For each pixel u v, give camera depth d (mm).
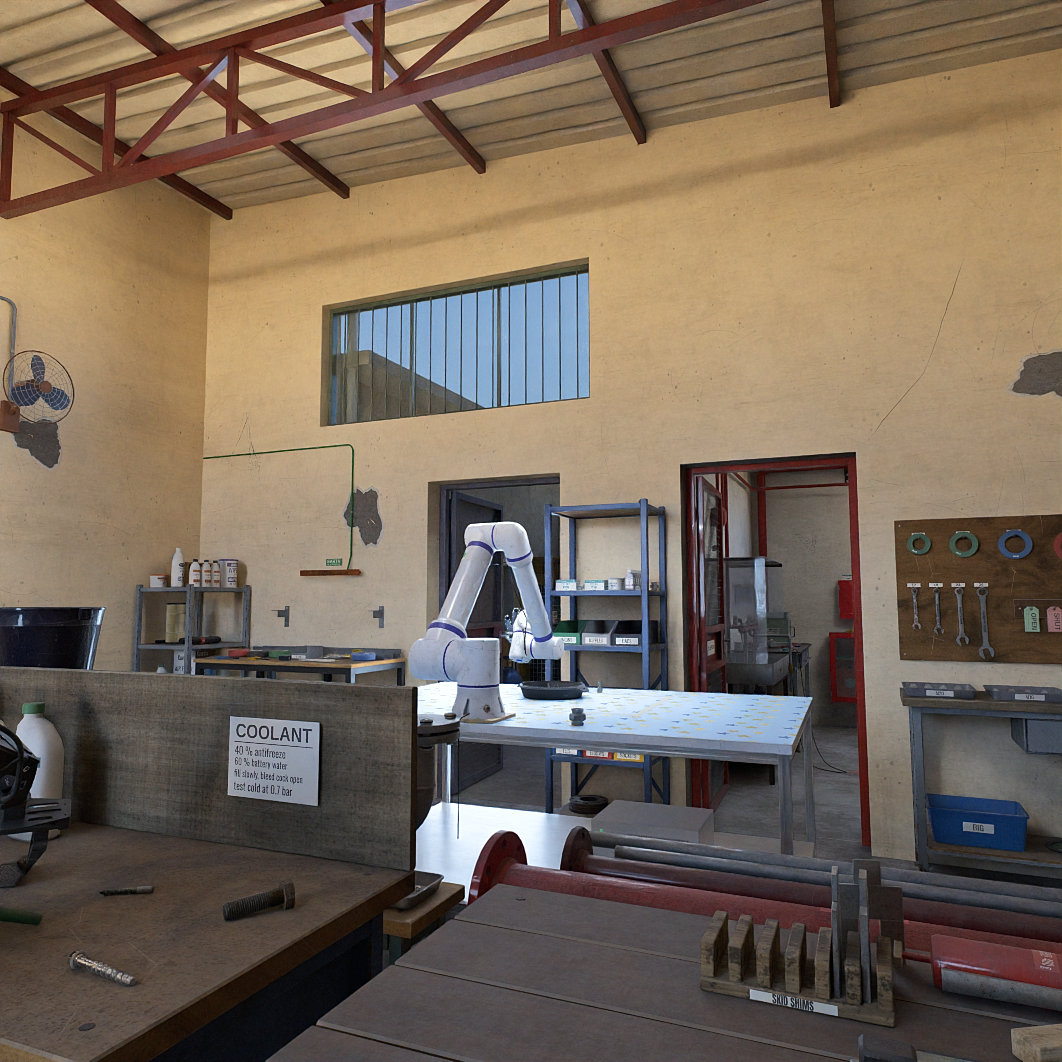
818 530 8558
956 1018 847
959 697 3632
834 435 4317
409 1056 775
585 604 4807
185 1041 921
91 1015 854
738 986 887
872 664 4155
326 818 1363
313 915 1118
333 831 1355
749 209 4599
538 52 3362
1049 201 4004
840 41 4046
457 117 4843
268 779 1408
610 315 4889
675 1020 842
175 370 5922
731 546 7511
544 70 4377
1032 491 3932
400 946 1877
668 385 4708
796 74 4312
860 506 4237
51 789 1482
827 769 6175
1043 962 863
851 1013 840
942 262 4174
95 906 1157
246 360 6036
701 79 4421
